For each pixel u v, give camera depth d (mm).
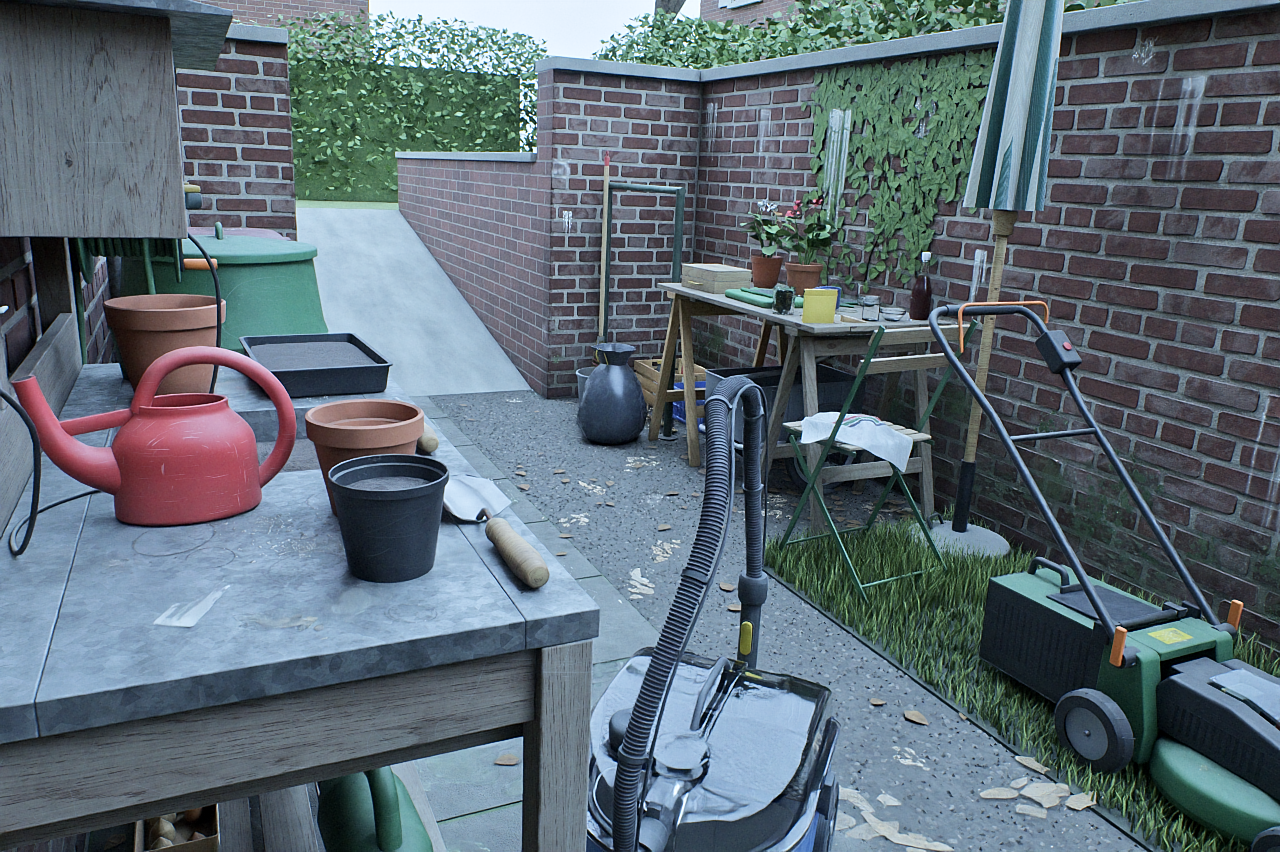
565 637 824
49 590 815
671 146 5035
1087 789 1963
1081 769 2050
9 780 672
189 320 1379
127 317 1352
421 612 806
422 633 771
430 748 853
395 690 782
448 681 801
